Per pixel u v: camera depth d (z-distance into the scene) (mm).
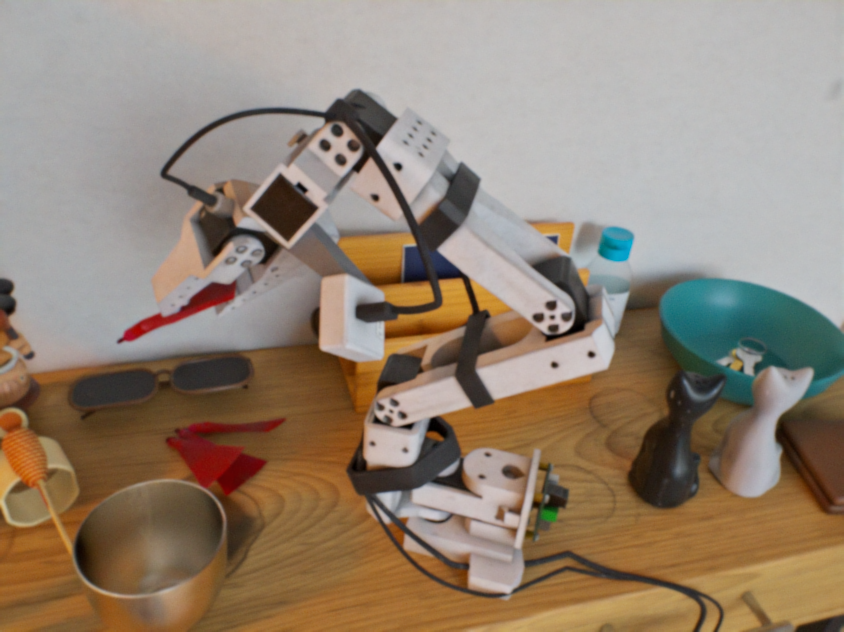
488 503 462
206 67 526
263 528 505
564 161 654
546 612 468
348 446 577
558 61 598
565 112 626
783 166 728
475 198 376
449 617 459
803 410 656
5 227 550
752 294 734
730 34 628
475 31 565
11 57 488
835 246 815
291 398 619
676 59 627
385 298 600
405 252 625
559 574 492
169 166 332
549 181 662
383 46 552
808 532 538
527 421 617
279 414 602
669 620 583
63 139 526
